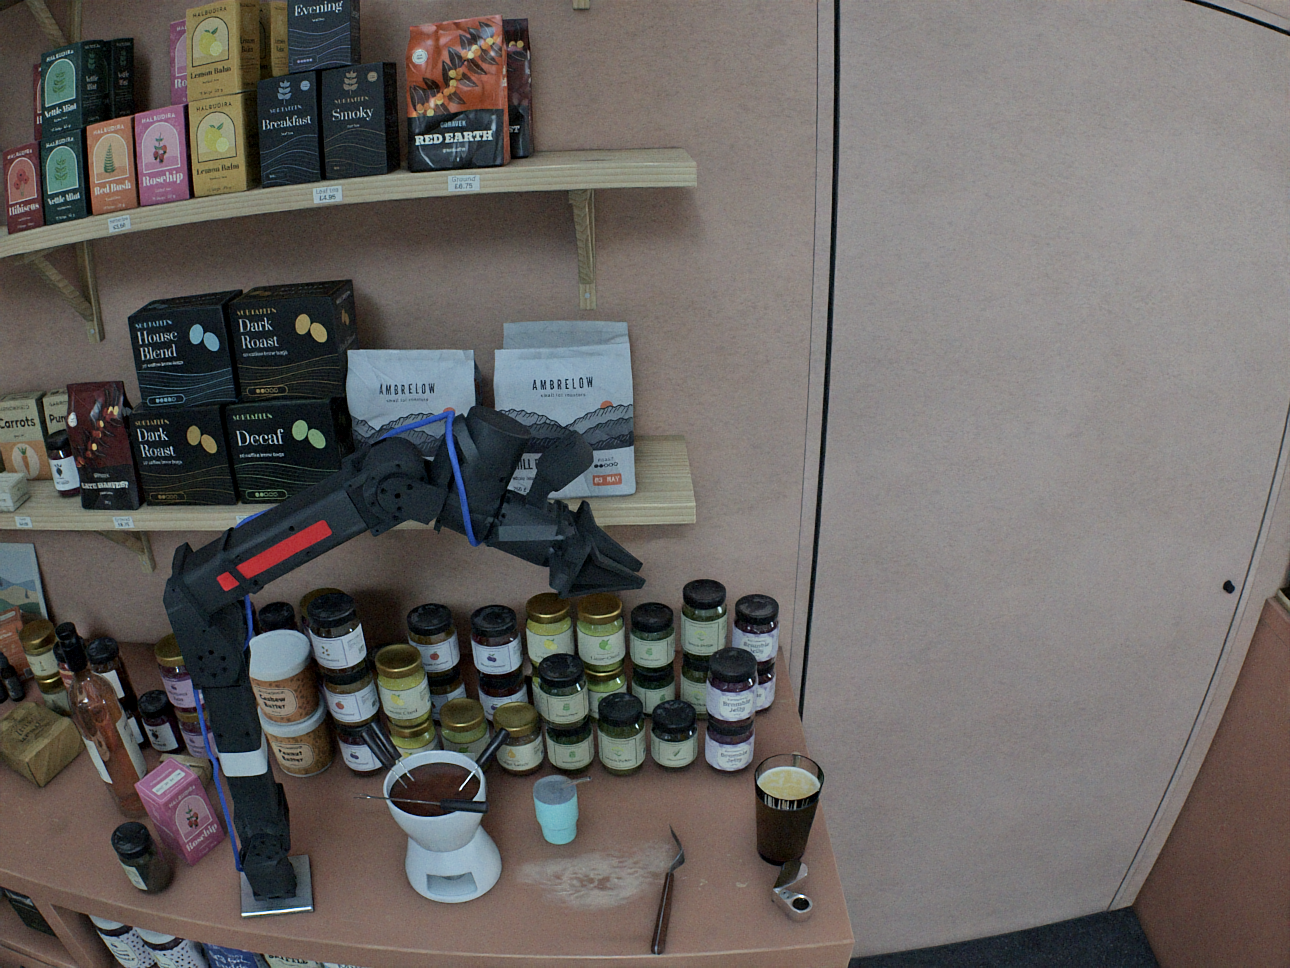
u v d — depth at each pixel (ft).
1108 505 4.501
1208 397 4.258
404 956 2.931
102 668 3.592
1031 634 4.826
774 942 2.985
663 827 3.561
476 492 2.655
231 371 3.382
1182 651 4.977
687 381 4.131
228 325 3.344
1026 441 4.324
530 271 3.891
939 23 3.476
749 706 3.691
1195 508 4.542
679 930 3.054
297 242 3.774
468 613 4.601
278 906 3.006
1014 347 4.116
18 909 3.287
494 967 2.958
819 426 4.248
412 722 3.645
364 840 3.427
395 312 3.936
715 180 3.756
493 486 2.671
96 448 3.402
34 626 3.851
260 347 3.361
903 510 4.454
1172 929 5.412
